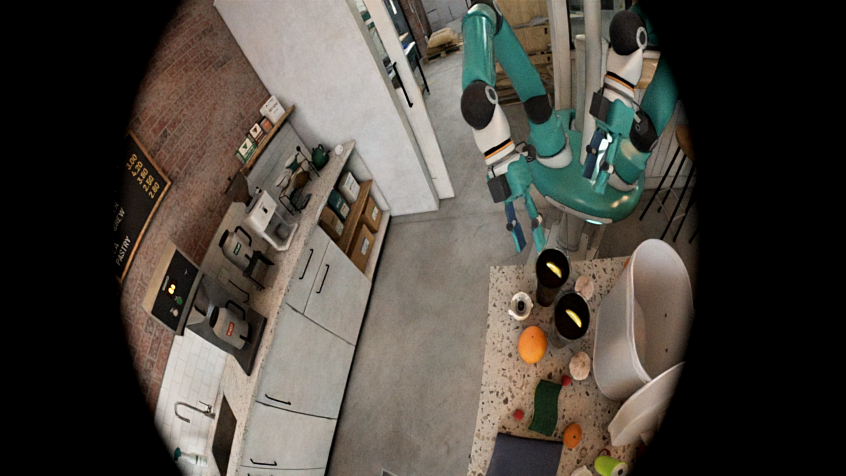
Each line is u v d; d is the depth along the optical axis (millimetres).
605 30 2521
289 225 1451
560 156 599
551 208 1550
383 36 1184
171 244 593
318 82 1406
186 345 832
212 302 936
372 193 2179
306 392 1172
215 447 750
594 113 242
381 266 2116
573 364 369
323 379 1319
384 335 1711
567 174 597
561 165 615
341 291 1572
